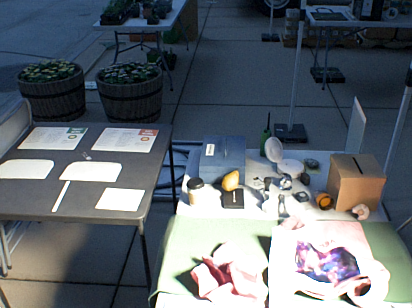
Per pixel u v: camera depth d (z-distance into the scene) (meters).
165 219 2.529
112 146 1.901
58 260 2.238
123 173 1.716
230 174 1.512
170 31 5.692
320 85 4.387
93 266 2.199
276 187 1.571
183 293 1.138
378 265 1.189
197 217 1.417
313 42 5.530
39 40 6.029
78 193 1.598
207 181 1.584
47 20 7.130
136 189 1.618
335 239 1.290
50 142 1.940
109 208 1.516
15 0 8.847
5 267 2.089
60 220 1.505
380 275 1.105
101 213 1.492
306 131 3.495
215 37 6.029
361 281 1.089
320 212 1.440
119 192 1.601
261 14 7.308
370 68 4.842
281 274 1.153
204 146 1.671
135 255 2.268
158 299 1.126
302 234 1.246
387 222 1.376
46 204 1.539
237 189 1.535
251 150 1.809
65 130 2.043
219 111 3.849
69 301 2.001
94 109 3.916
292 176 1.612
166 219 2.529
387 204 2.632
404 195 2.711
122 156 1.833
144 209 1.510
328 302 1.110
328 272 1.190
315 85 4.387
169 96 4.164
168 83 4.470
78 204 1.538
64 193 1.598
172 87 4.258
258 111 3.841
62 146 1.906
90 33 6.317
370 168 1.404
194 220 1.401
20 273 2.156
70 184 1.650
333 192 1.466
